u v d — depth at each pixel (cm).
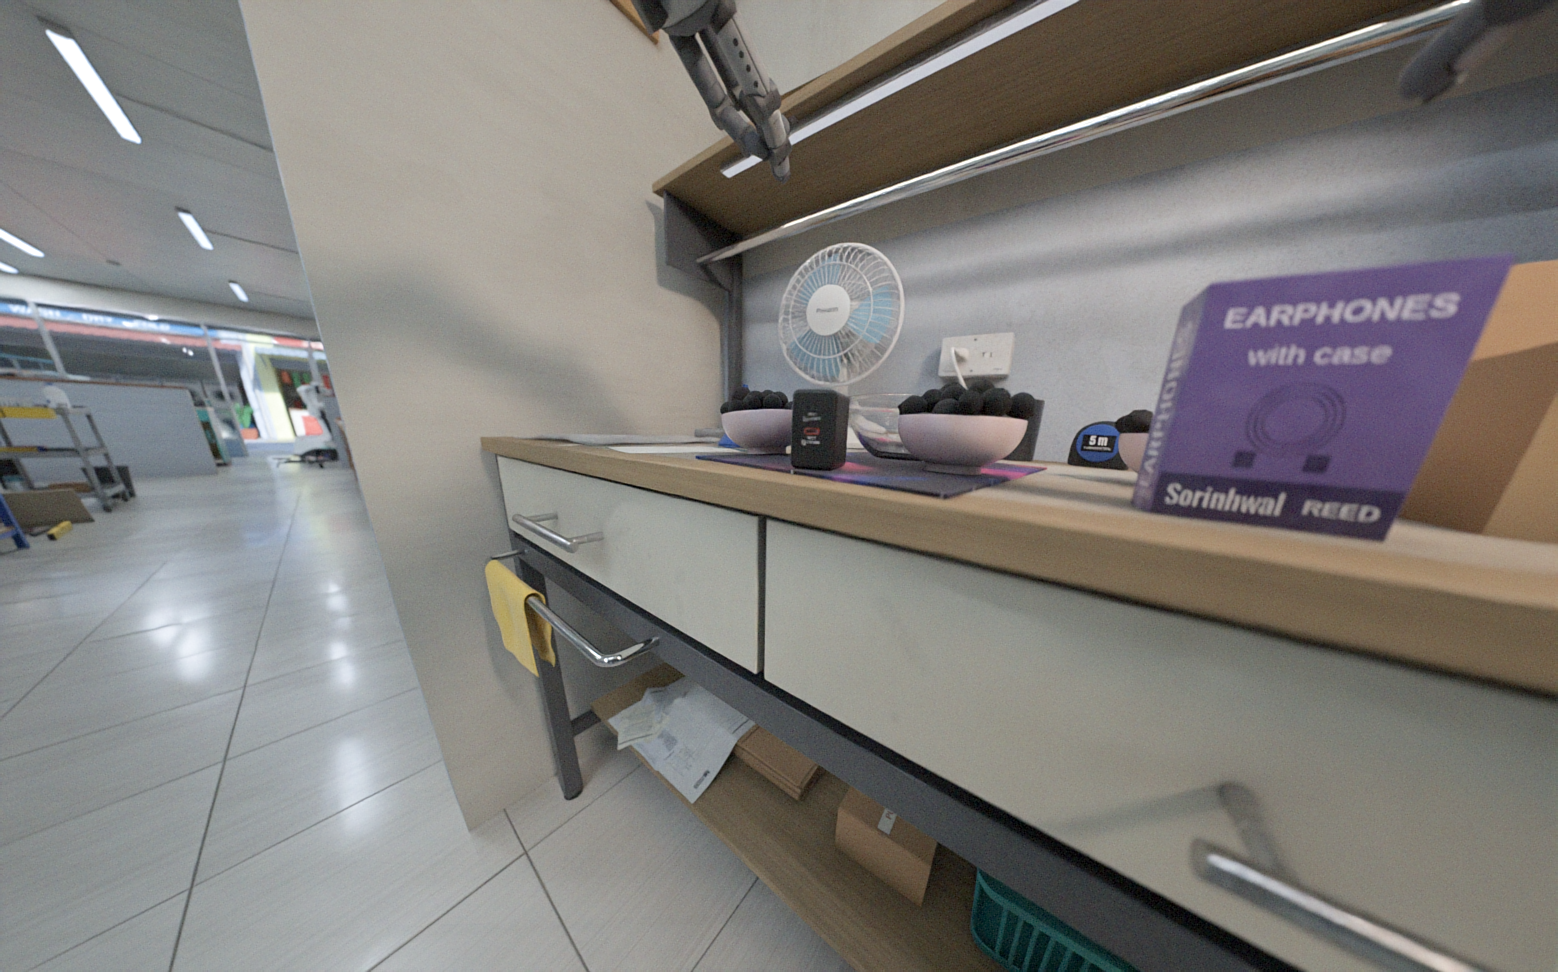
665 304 84.1
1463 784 8.9
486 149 53.8
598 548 39.0
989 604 15.9
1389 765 9.7
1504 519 14.0
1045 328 57.9
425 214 50.0
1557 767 8.0
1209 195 44.4
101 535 211.1
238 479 410.3
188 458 417.7
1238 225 43.5
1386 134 35.8
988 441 23.3
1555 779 8.1
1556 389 12.9
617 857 66.9
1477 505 14.8
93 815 65.3
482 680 67.0
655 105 72.9
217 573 170.4
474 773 68.3
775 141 28.3
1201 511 14.9
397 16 44.1
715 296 95.3
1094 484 27.1
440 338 54.1
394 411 51.5
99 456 372.2
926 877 44.8
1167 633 12.3
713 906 60.4
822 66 70.3
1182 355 15.0
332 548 211.7
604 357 75.2
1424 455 11.5
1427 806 9.4
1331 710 10.2
